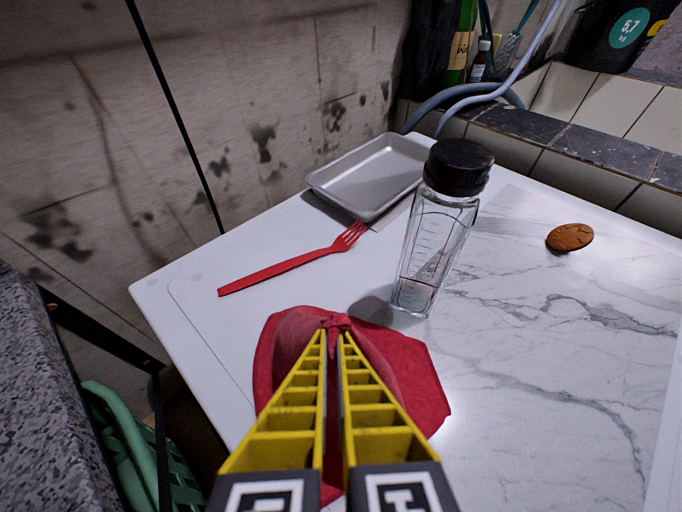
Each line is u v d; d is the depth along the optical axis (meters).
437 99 0.559
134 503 0.512
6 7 0.217
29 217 0.292
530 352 0.279
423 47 0.518
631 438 0.233
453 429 0.235
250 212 0.503
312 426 0.088
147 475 0.337
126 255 0.385
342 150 0.591
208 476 0.542
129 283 0.411
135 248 0.389
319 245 0.373
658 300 0.323
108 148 0.308
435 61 0.547
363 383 0.108
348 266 0.350
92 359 0.436
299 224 0.399
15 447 0.198
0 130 0.247
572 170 0.474
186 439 0.581
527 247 0.374
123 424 0.371
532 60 0.736
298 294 0.322
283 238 0.380
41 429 0.206
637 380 0.263
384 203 0.381
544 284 0.335
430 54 0.535
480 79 0.667
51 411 0.213
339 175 0.464
